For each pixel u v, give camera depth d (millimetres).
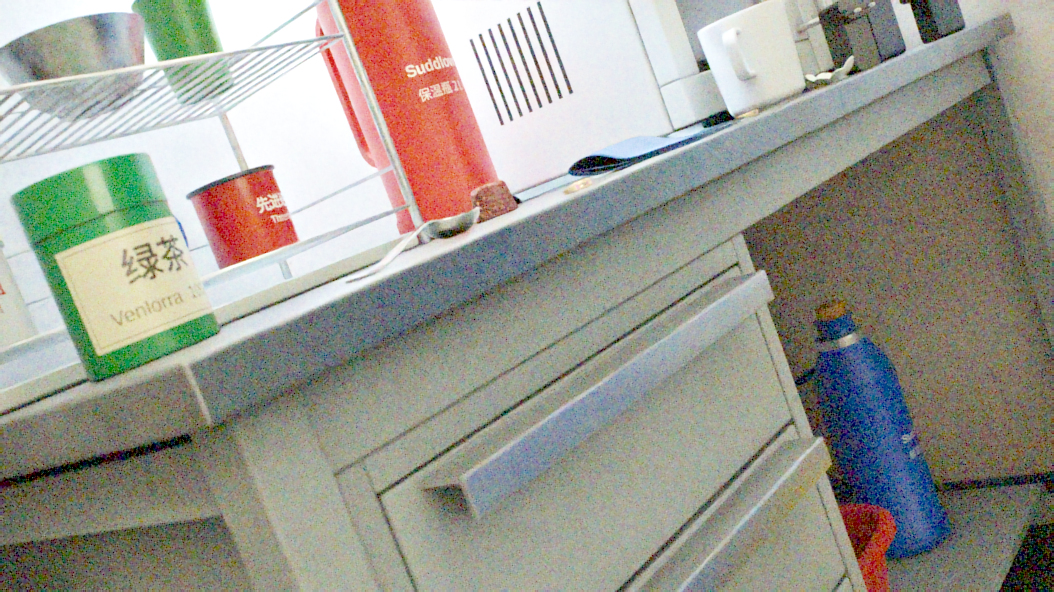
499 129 1245
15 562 780
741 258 822
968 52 1250
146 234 585
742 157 784
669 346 666
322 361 463
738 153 781
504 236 569
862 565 1210
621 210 655
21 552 766
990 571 1388
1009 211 1448
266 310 773
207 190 946
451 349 567
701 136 827
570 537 611
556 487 611
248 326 533
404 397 536
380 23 1057
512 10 1178
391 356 535
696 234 776
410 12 1068
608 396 609
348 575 480
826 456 790
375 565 504
